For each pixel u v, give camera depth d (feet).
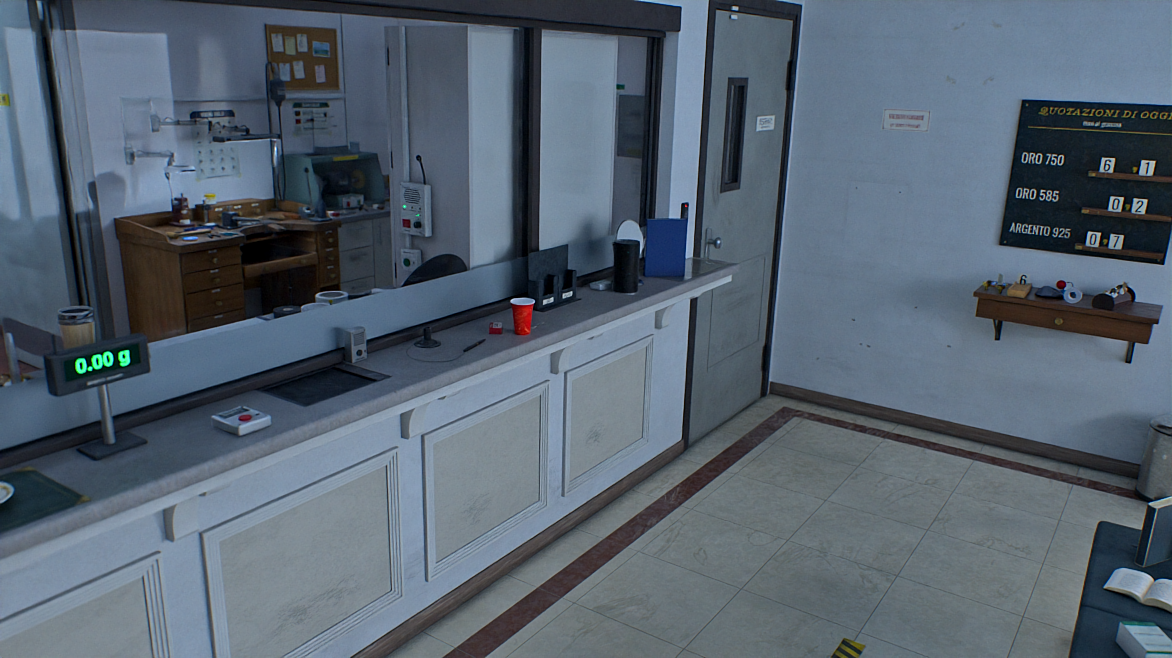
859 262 16.044
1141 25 12.945
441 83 10.022
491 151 10.333
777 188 16.124
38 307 17.239
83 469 6.243
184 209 16.854
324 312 8.523
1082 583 11.273
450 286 9.928
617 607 10.510
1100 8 13.178
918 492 13.604
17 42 15.474
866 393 16.512
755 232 15.671
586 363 11.792
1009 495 13.587
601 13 10.631
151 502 6.193
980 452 15.109
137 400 7.119
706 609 10.519
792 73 15.549
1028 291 14.045
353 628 9.015
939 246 15.206
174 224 16.874
